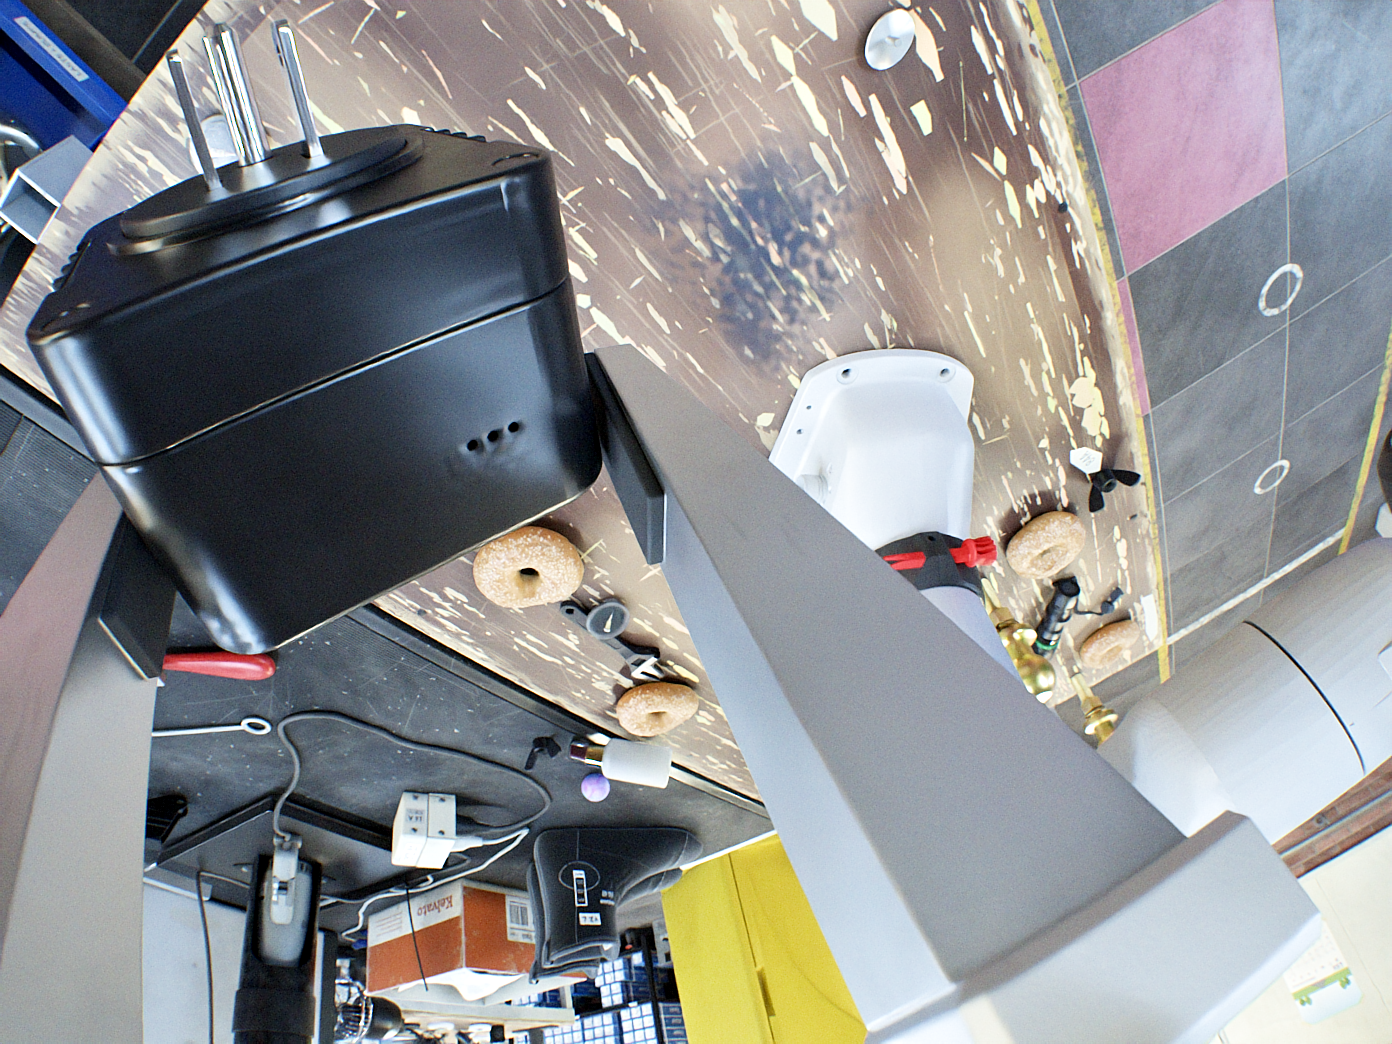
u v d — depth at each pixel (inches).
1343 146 49.08
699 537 2.78
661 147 14.70
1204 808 11.61
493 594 22.18
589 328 17.58
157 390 2.10
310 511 2.69
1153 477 77.60
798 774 2.26
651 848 40.74
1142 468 25.70
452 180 2.52
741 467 3.14
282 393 2.40
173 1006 35.21
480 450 3.07
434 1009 83.63
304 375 2.42
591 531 22.57
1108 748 15.06
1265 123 47.02
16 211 12.86
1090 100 44.68
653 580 24.77
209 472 2.35
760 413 20.50
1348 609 11.05
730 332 18.42
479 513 3.23
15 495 17.33
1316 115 46.72
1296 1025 103.03
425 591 23.12
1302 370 69.46
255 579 2.67
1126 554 29.87
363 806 34.39
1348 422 78.72
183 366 2.12
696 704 29.82
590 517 22.14
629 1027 154.92
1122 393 22.57
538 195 2.68
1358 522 100.06
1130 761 13.85
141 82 27.87
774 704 2.35
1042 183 16.64
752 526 2.84
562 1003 104.35
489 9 12.00
